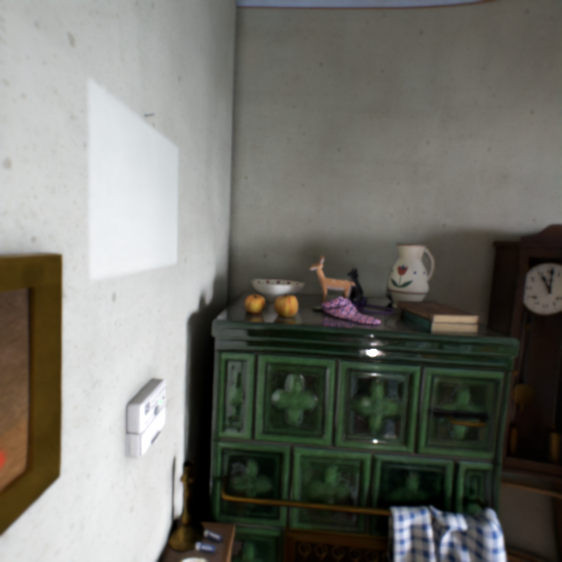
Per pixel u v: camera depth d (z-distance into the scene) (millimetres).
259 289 1181
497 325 1434
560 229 1307
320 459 951
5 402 350
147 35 634
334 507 877
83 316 482
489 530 839
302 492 964
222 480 976
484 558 846
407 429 929
